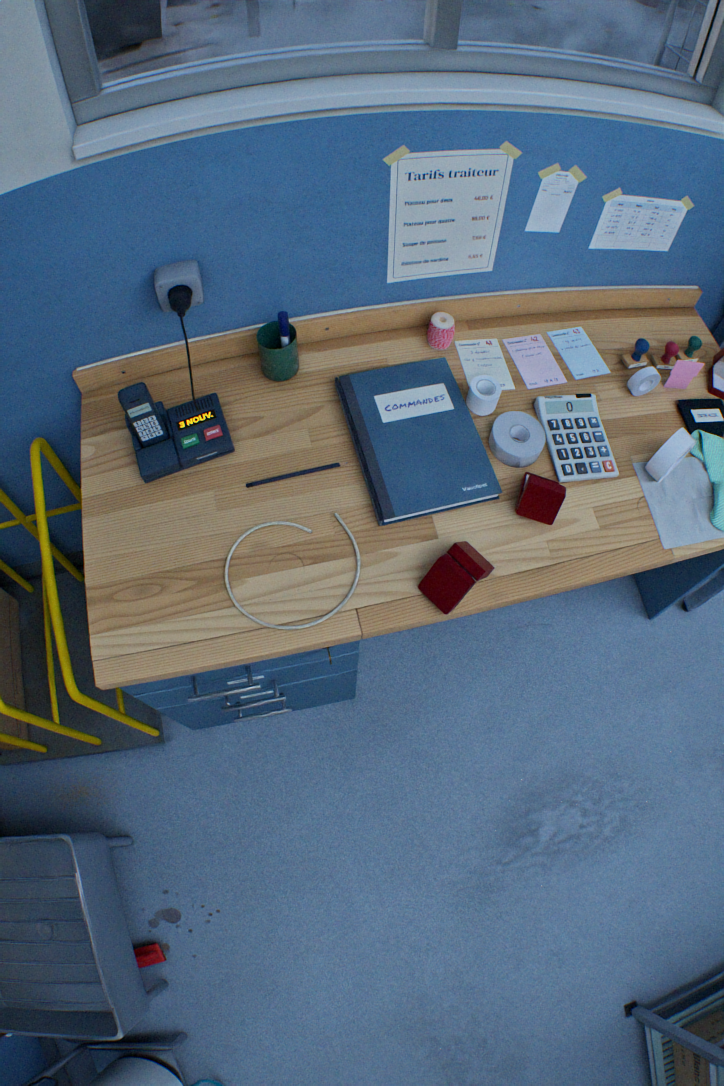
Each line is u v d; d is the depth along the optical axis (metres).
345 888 1.530
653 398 1.168
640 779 1.637
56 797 1.594
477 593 1.006
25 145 0.639
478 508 1.064
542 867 1.548
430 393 1.125
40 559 1.762
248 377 1.163
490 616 1.827
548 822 1.598
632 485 1.088
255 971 1.428
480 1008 1.385
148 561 1.020
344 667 1.259
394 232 0.991
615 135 0.824
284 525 1.047
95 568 1.013
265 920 1.489
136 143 0.706
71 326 1.001
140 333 1.073
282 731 1.694
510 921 1.489
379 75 0.719
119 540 1.033
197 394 1.148
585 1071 1.274
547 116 0.785
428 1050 1.333
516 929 1.479
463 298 1.174
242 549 1.030
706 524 1.059
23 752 1.601
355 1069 1.307
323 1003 1.394
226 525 1.046
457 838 1.585
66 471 1.300
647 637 1.803
